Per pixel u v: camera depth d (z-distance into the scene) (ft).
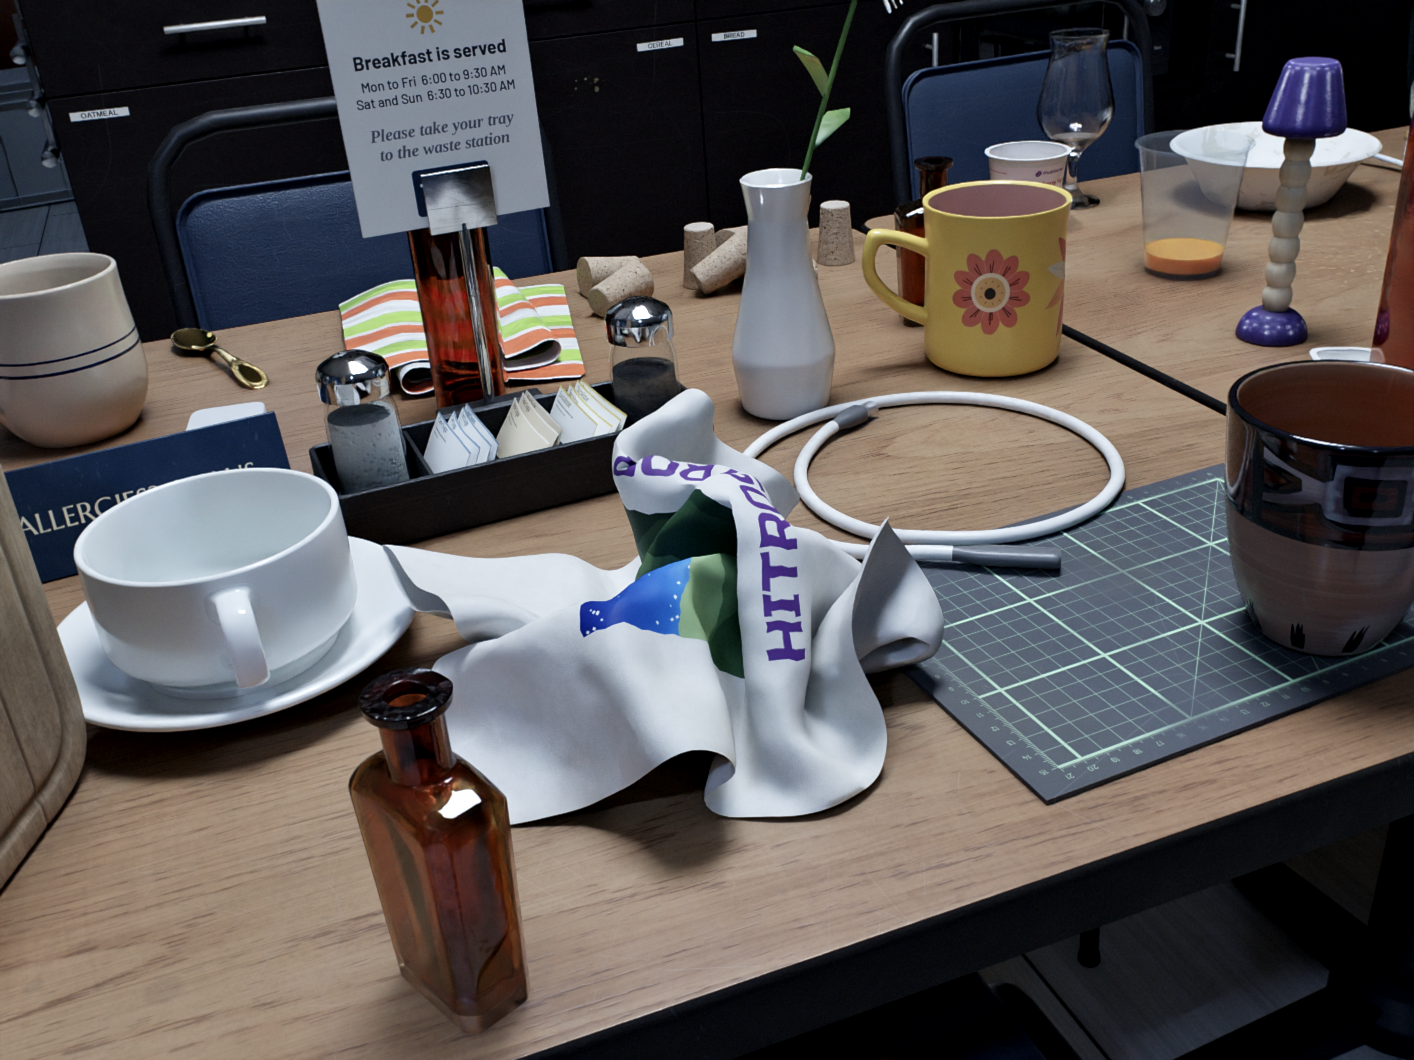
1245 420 1.642
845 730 1.651
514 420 2.380
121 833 1.607
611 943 1.396
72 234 14.566
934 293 2.680
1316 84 2.513
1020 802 1.550
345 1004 1.346
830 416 2.550
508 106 2.266
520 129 2.288
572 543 2.187
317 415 2.757
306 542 1.758
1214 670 1.743
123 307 2.674
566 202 7.939
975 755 1.632
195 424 2.527
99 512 2.213
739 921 1.412
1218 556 1.999
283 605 1.747
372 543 2.071
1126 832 1.493
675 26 7.739
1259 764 1.582
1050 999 4.419
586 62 7.643
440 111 2.225
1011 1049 2.428
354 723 1.778
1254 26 9.140
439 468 2.314
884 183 8.633
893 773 1.612
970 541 2.063
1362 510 1.581
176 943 1.438
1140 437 2.402
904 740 1.667
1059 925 1.465
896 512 2.208
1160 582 1.945
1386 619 1.686
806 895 1.439
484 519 2.257
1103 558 2.016
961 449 2.407
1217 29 9.045
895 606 1.720
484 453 2.250
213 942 1.435
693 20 7.830
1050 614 1.888
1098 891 1.465
